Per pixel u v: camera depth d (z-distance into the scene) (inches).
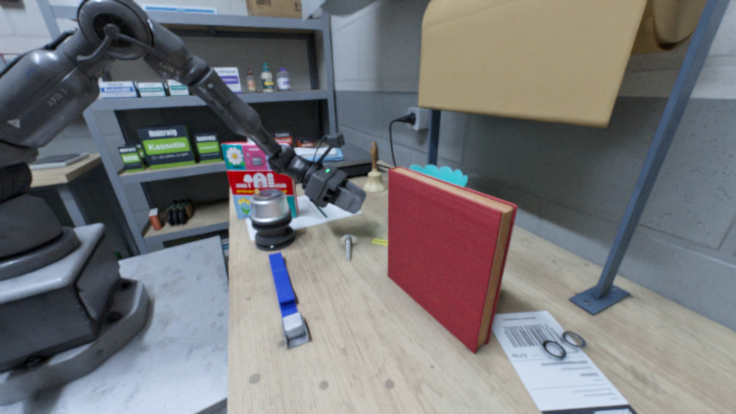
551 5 14.24
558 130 21.44
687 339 14.55
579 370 13.18
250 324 16.37
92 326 17.17
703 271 15.68
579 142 20.26
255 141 20.39
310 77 76.49
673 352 13.90
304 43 73.20
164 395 16.06
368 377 13.20
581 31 13.27
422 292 16.73
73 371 16.86
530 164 24.07
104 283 19.66
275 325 16.24
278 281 19.41
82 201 65.77
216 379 16.85
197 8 51.68
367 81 49.82
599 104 13.13
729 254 14.75
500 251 12.16
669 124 12.92
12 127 13.93
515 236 24.55
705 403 11.71
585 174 20.28
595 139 19.31
